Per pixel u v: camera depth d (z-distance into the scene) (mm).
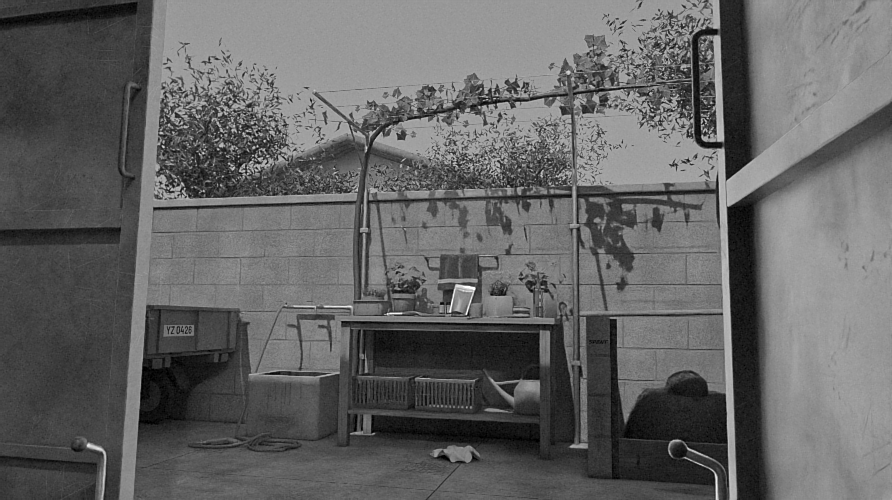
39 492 1233
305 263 4655
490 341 4274
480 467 3351
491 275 4323
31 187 1322
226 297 4774
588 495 2839
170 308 3894
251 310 4713
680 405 3324
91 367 1238
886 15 540
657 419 3335
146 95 1245
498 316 3814
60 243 1289
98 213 1239
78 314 1259
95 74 1317
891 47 532
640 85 3599
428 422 4308
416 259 4461
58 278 1280
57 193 1305
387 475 3150
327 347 4540
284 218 4736
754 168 796
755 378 888
